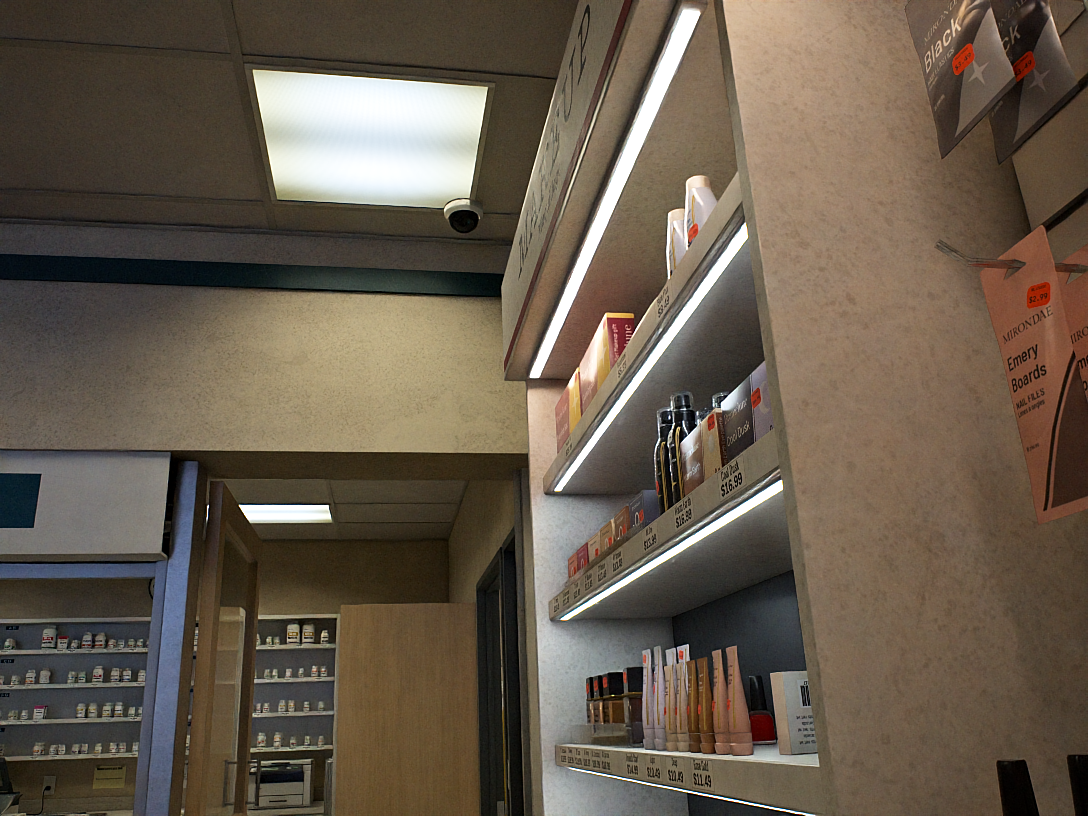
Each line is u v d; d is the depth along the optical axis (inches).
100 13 73.21
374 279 106.69
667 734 36.90
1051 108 22.13
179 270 102.80
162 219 103.26
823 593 21.12
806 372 23.13
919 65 27.71
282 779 245.47
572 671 58.04
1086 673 21.58
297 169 95.02
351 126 88.66
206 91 83.04
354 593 275.19
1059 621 21.94
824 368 23.27
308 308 104.46
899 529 22.04
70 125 86.56
